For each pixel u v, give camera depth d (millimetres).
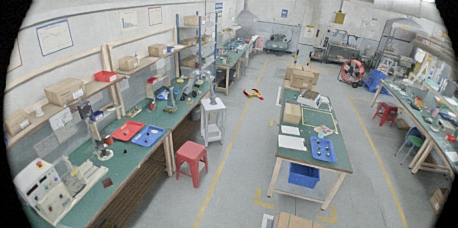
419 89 4337
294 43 8549
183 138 3127
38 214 1100
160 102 2778
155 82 2820
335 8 7425
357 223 2209
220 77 5263
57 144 1657
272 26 8445
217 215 2221
